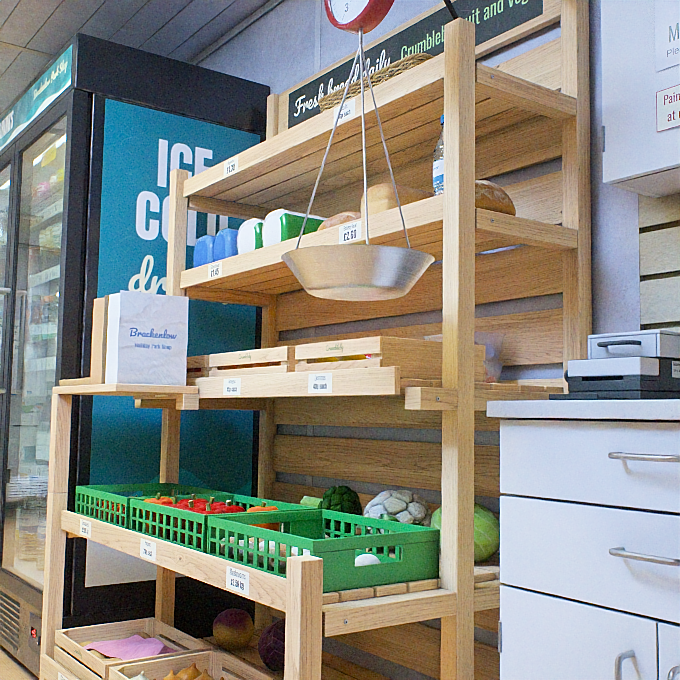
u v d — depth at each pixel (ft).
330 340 8.422
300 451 8.733
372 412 7.797
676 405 3.787
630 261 5.731
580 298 5.854
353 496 6.802
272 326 9.269
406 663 7.194
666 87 4.951
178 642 7.687
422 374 5.543
